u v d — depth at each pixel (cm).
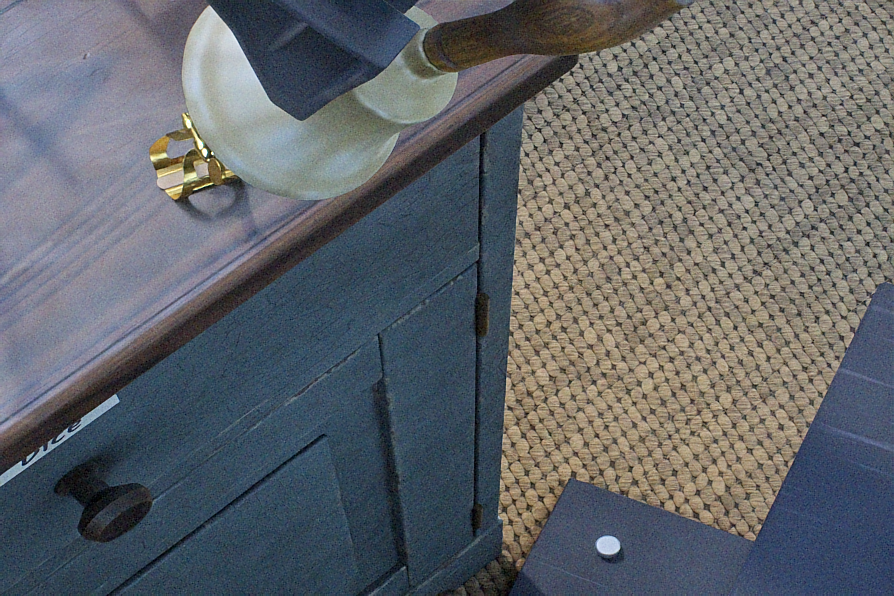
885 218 161.2
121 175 68.4
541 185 162.9
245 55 56.2
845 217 161.2
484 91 69.9
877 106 166.3
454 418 107.7
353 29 50.9
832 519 65.4
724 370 154.8
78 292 66.2
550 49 53.2
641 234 160.6
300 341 80.5
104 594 91.1
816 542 65.0
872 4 171.2
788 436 152.1
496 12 54.6
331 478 101.1
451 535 131.5
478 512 129.6
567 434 152.3
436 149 69.7
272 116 58.9
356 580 123.6
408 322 88.5
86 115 69.6
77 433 71.5
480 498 128.7
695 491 150.0
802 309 157.3
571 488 148.9
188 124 65.9
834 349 155.6
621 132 165.3
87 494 73.8
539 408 153.4
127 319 65.8
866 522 65.4
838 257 159.5
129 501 73.0
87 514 72.8
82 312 65.9
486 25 54.7
